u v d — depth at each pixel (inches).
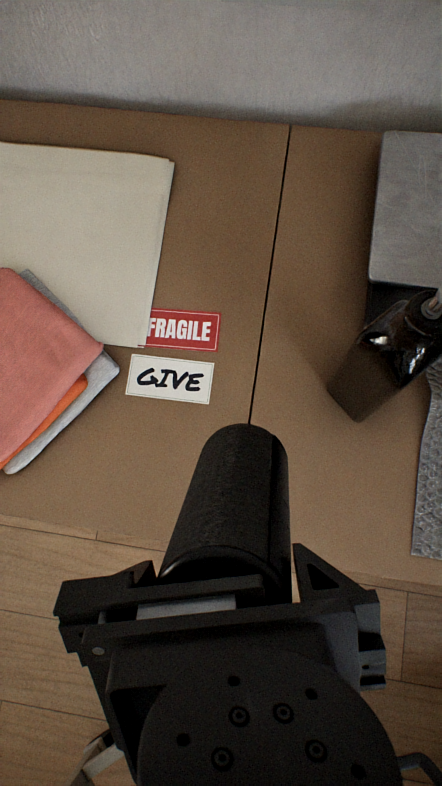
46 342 25.45
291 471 24.91
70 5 25.03
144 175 28.06
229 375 26.02
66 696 50.62
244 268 27.09
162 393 26.03
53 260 27.79
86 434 25.87
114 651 8.44
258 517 11.40
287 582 10.27
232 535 10.46
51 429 25.50
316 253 27.01
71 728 50.04
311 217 27.42
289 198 27.71
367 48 24.86
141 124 29.15
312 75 26.85
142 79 28.81
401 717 48.51
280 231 27.37
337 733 5.01
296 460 25.00
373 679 10.00
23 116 29.72
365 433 25.05
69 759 49.52
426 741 48.00
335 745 4.92
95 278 27.43
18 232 28.22
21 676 51.23
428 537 23.95
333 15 23.51
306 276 26.79
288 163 28.12
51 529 53.86
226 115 30.49
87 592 9.31
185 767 4.66
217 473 13.22
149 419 25.82
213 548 10.07
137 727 9.17
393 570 23.76
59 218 28.24
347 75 26.52
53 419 25.34
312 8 23.34
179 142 28.78
